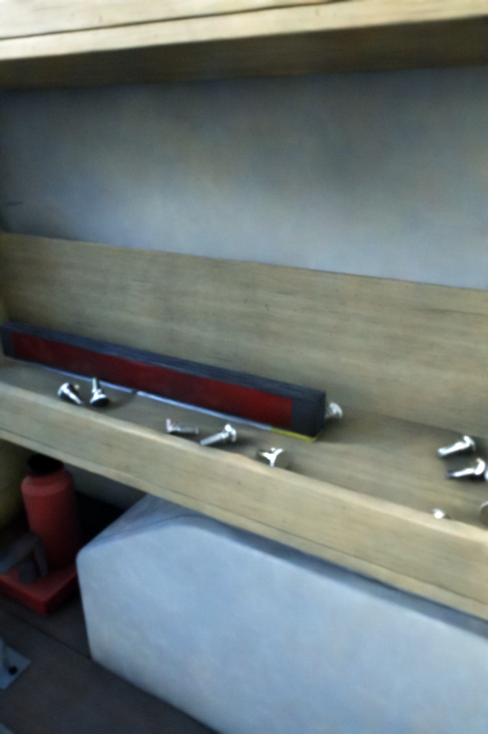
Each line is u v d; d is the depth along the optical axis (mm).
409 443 510
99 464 481
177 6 302
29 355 675
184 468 428
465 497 435
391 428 536
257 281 579
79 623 707
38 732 580
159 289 649
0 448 843
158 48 325
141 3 312
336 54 355
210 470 415
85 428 472
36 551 754
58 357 649
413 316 510
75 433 482
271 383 526
